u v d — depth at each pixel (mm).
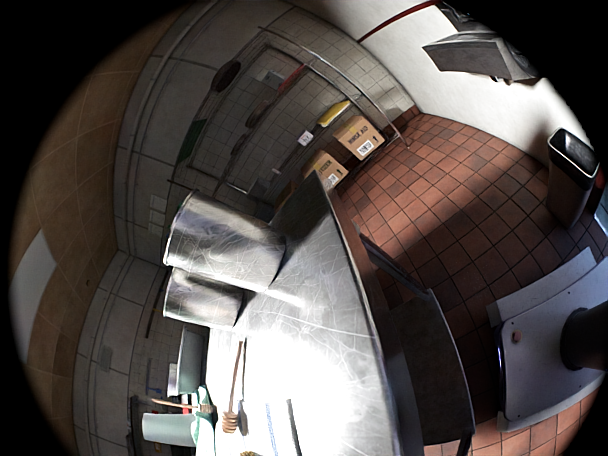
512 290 463
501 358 315
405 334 641
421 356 553
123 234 1762
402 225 1103
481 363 490
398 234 1112
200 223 156
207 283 270
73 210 491
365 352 94
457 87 412
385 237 1195
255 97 1005
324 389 106
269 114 1189
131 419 798
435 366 494
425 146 1057
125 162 940
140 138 869
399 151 1295
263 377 171
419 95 867
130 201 1422
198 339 601
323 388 107
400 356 101
